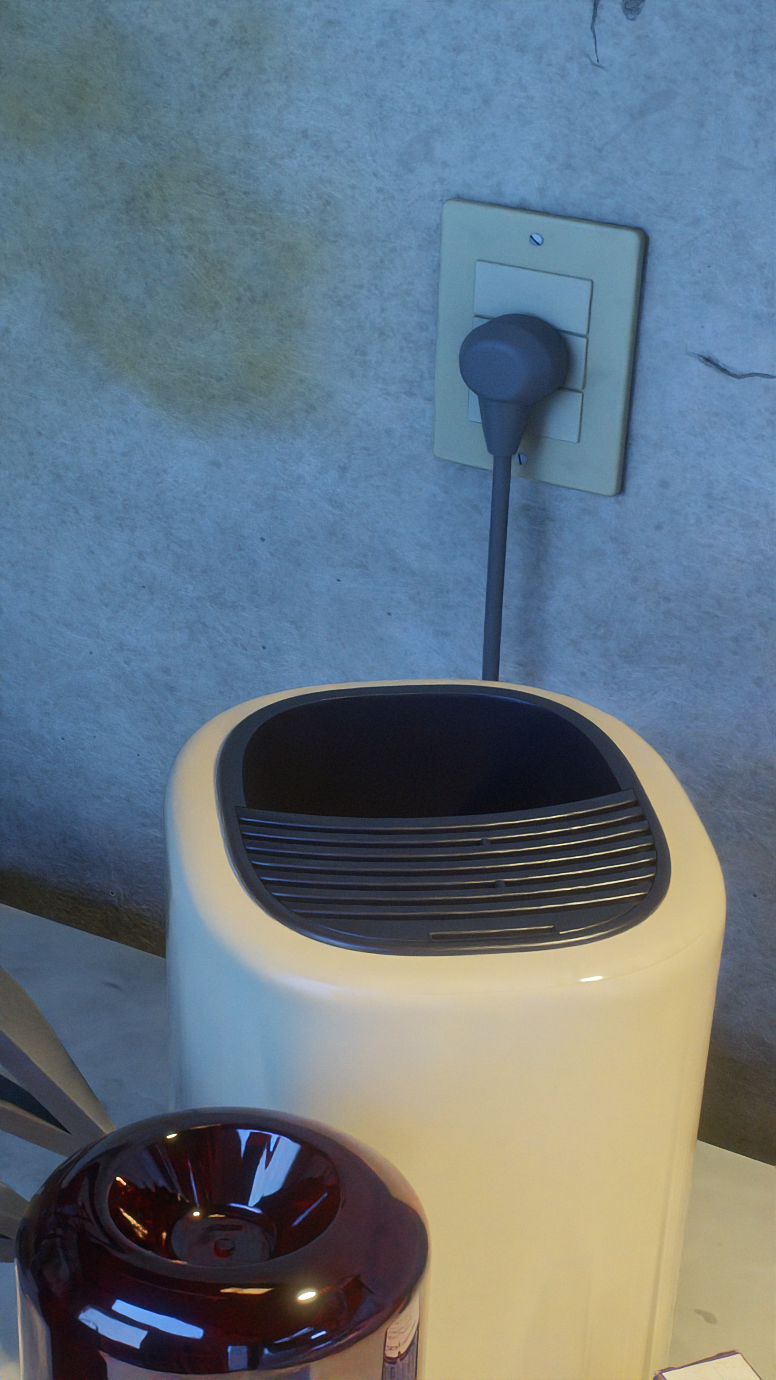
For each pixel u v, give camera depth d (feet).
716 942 2.162
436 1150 2.136
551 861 2.205
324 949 2.084
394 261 3.046
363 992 2.049
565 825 2.259
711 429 2.939
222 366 3.263
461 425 3.091
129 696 3.662
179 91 3.083
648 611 3.115
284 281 3.145
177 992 2.275
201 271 3.203
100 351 3.356
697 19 2.700
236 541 3.404
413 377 3.118
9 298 3.391
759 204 2.768
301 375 3.205
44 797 3.870
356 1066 2.087
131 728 3.694
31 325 3.395
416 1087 2.095
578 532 3.109
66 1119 2.280
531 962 2.073
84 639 3.649
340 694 2.487
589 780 2.429
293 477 3.296
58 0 3.107
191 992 2.208
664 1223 2.301
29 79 3.190
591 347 2.941
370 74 2.935
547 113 2.844
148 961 3.278
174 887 2.220
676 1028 2.148
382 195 3.008
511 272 2.940
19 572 3.648
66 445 3.474
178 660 3.574
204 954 2.146
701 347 2.892
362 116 2.968
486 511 3.164
